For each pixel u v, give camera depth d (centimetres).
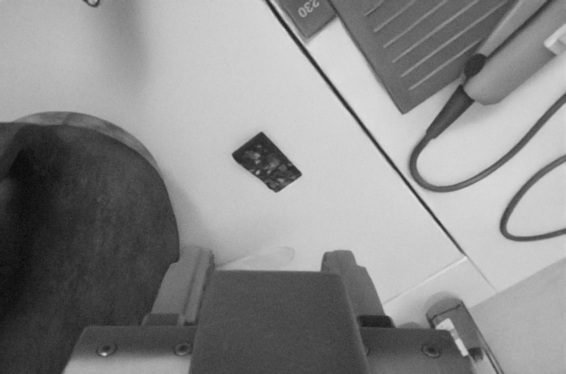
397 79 29.5
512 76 26.9
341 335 8.7
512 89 27.6
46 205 20.3
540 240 41.6
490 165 35.9
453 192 37.0
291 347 8.4
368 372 8.0
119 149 25.6
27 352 15.8
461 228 39.7
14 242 18.9
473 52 29.3
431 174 35.4
